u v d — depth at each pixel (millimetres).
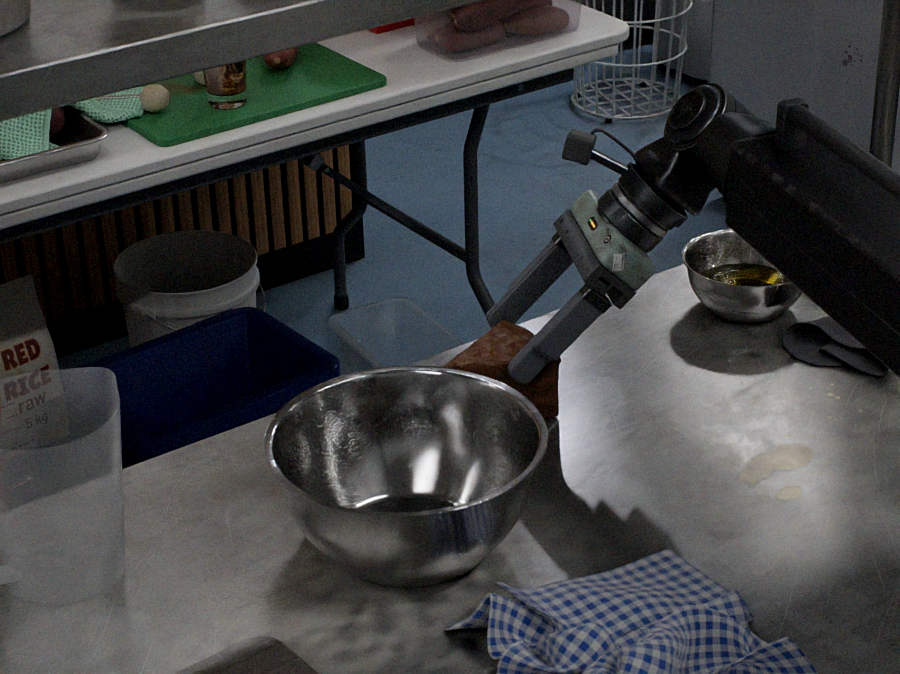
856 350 1682
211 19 1167
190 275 3520
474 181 3160
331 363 3075
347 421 1484
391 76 2817
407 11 1245
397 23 3005
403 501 1490
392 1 1234
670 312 1772
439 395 1488
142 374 3141
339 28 1217
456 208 4141
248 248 3423
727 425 1585
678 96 4651
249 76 2798
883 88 1893
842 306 1292
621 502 1484
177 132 2603
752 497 1486
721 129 1466
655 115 4564
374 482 1493
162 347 3151
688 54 4738
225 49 1171
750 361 1684
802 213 1325
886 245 1250
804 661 1264
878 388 1635
